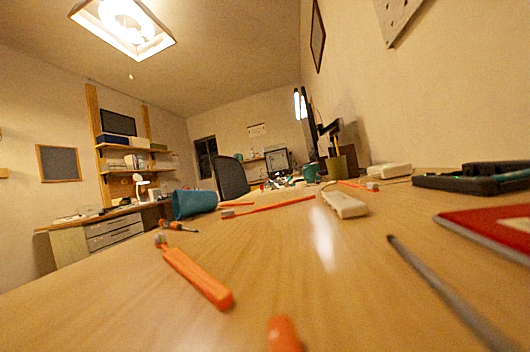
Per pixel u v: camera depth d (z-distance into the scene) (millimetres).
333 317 56
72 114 1393
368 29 449
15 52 1077
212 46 1595
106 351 56
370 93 534
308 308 63
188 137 3188
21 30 983
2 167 958
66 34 1097
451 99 256
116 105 1834
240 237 164
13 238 952
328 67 947
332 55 823
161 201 1537
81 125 1455
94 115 1554
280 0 1253
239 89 2583
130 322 69
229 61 1880
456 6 212
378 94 486
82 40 1175
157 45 1124
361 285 69
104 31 930
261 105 2853
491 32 181
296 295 72
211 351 51
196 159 3209
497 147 203
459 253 71
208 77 2092
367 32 458
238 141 2972
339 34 665
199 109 2954
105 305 84
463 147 253
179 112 2872
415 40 300
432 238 89
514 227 66
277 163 2696
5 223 932
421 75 307
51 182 1188
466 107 234
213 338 56
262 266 102
